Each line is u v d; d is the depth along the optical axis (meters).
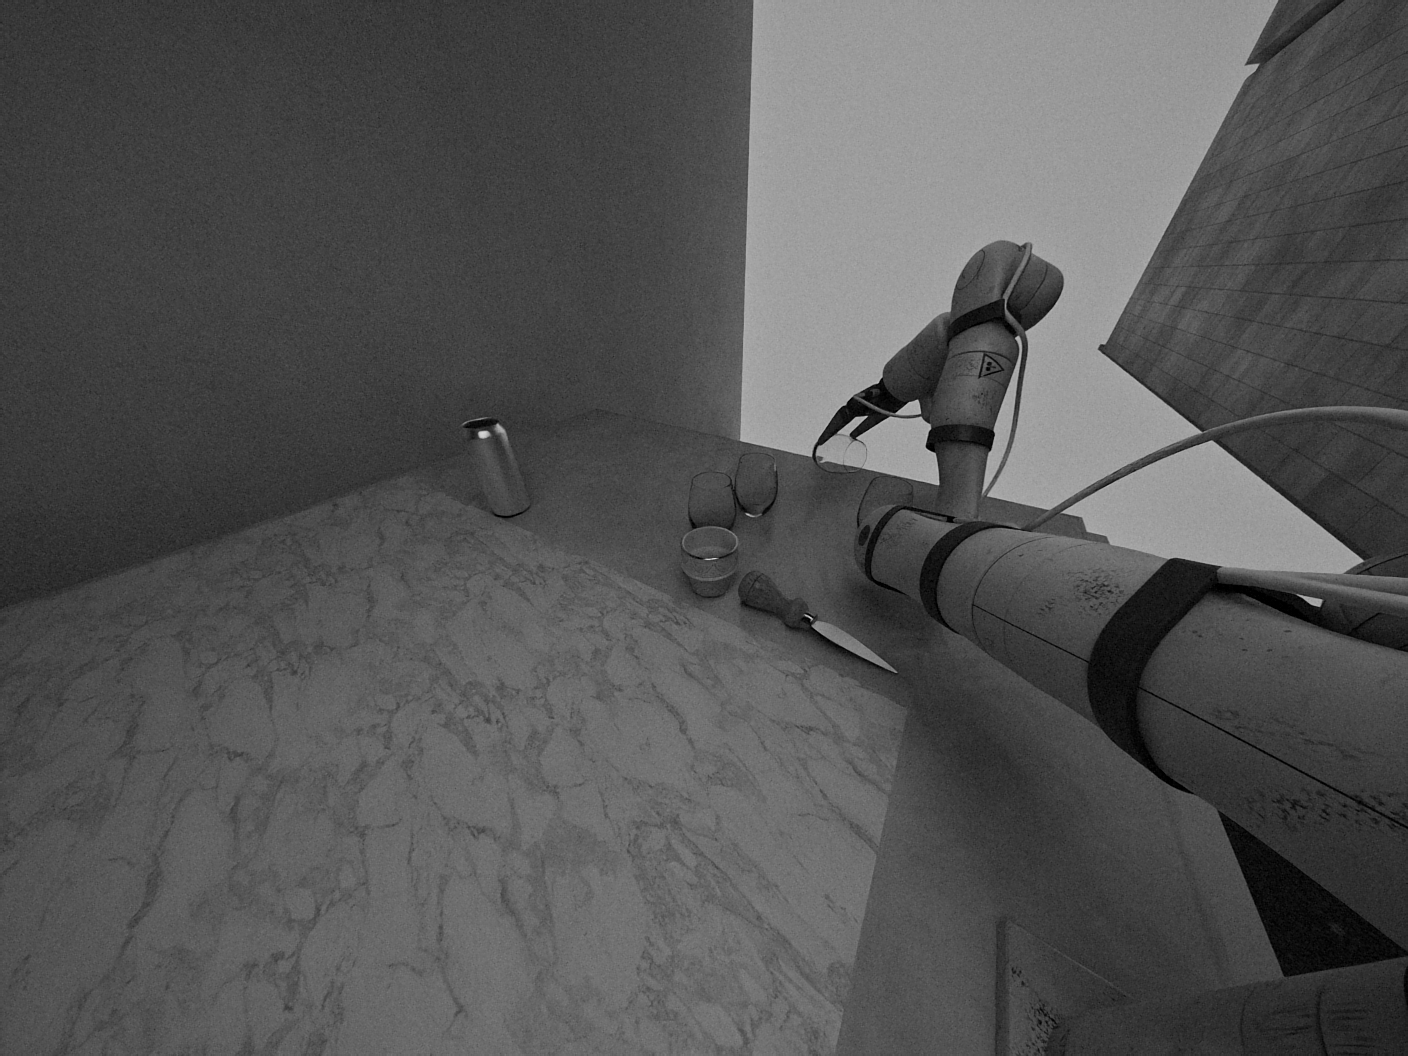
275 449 0.796
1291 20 4.143
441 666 0.442
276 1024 0.233
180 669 0.435
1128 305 6.282
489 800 0.331
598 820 0.320
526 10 0.933
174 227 0.627
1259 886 0.854
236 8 0.616
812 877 0.291
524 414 1.237
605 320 1.395
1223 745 0.124
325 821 0.318
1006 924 0.260
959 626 0.272
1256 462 2.718
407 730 0.380
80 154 0.549
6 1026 0.231
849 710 0.402
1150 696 0.145
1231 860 0.305
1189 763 0.135
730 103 1.604
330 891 0.282
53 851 0.300
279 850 0.302
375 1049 0.225
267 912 0.273
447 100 0.861
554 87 1.033
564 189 1.135
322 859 0.297
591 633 0.484
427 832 0.312
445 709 0.399
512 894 0.282
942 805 0.332
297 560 0.597
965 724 0.392
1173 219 5.672
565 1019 0.235
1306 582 0.117
